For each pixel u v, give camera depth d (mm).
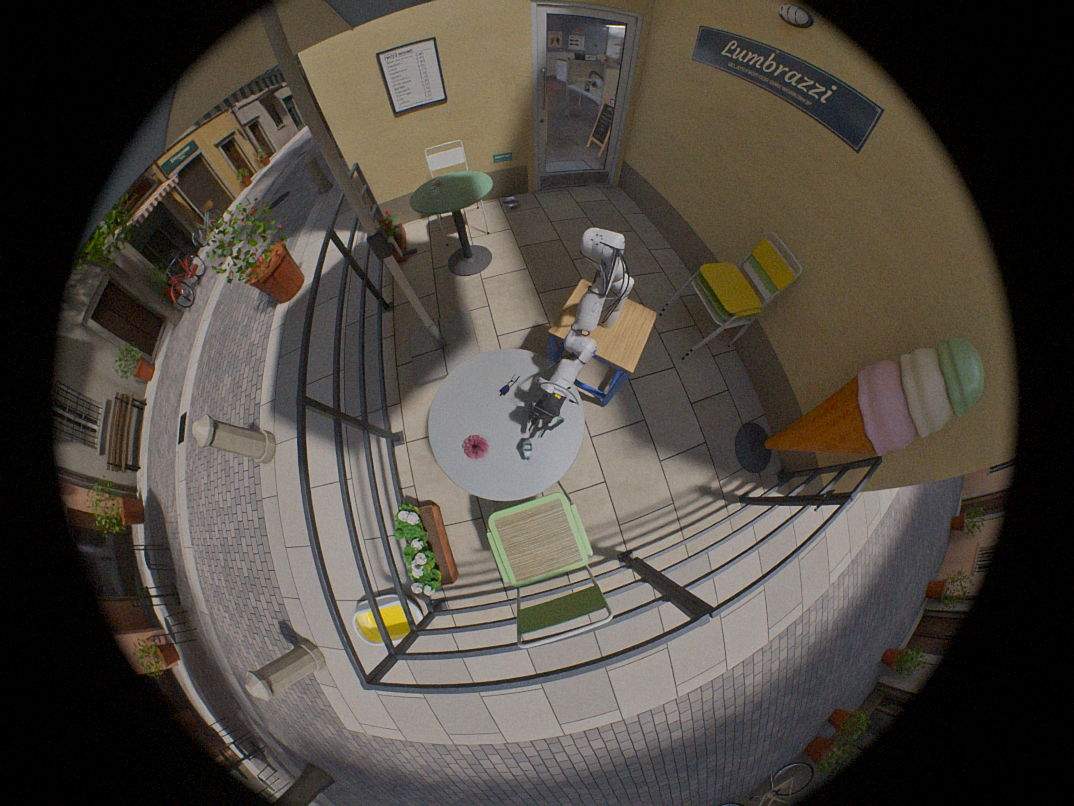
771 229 1161
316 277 1058
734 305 1338
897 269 436
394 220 2128
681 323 1987
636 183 2296
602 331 1283
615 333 1280
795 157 695
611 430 1740
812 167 635
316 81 651
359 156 1512
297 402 854
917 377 361
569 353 1907
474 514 1591
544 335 1953
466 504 1610
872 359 752
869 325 724
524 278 2121
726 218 1488
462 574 1473
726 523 1521
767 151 844
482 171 2141
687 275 2152
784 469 1601
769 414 1702
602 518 1574
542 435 914
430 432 994
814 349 1168
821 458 1230
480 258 2173
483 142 1829
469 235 2313
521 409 1017
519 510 1167
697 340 1941
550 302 2042
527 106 1548
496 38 841
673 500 1591
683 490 1608
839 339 958
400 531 1290
